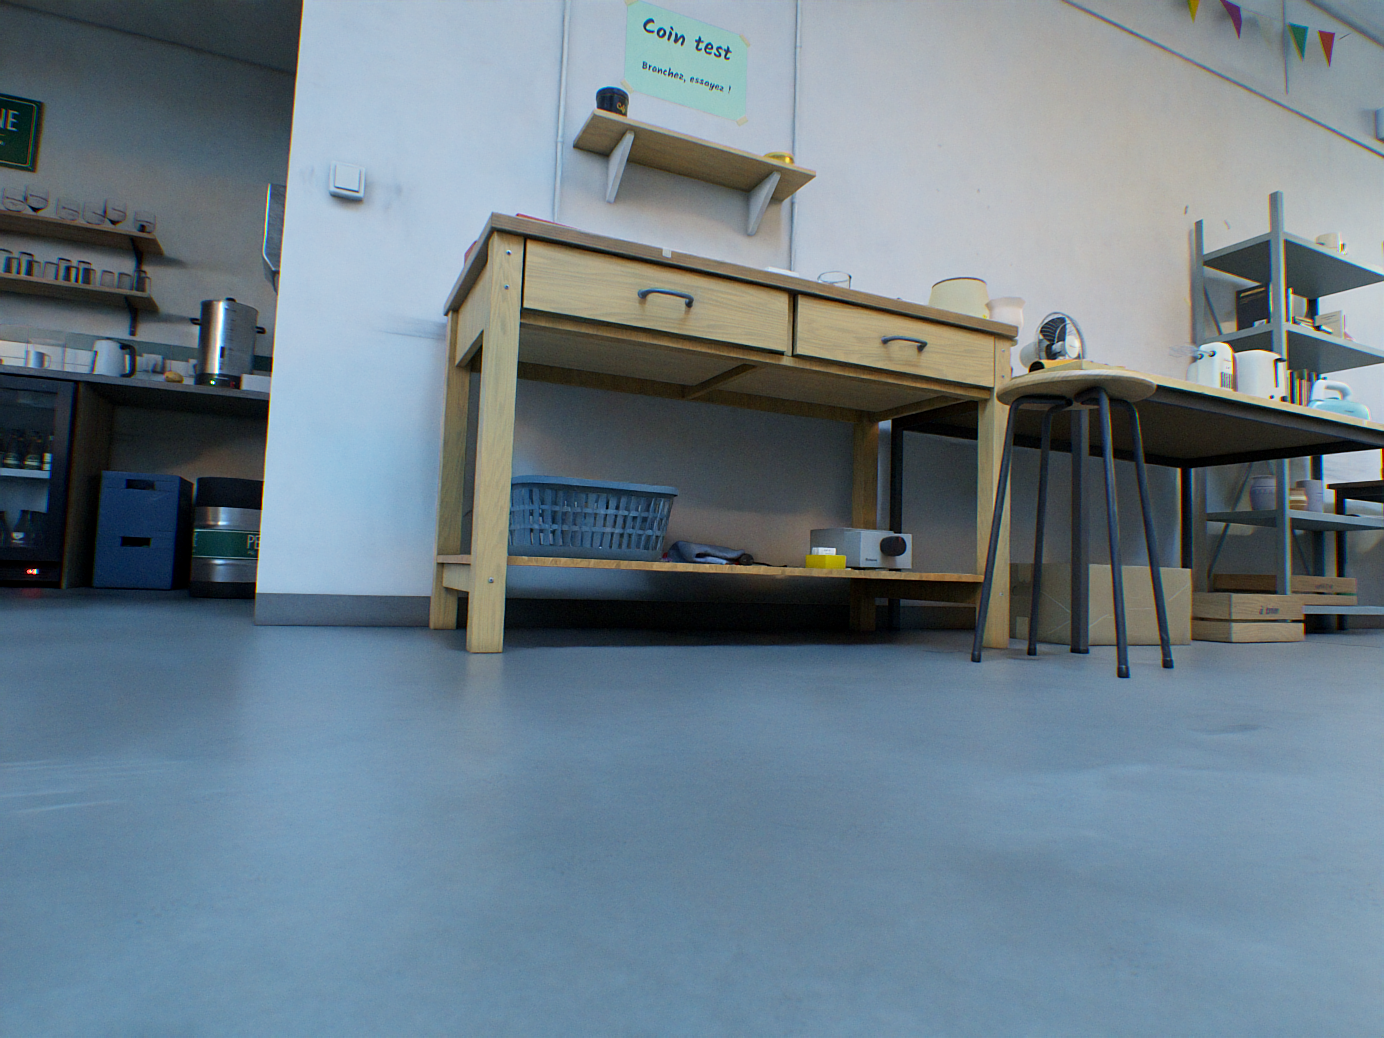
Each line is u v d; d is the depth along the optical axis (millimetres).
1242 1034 302
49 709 835
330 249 2083
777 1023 303
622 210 2433
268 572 1987
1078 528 2039
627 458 2402
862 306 1969
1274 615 2693
